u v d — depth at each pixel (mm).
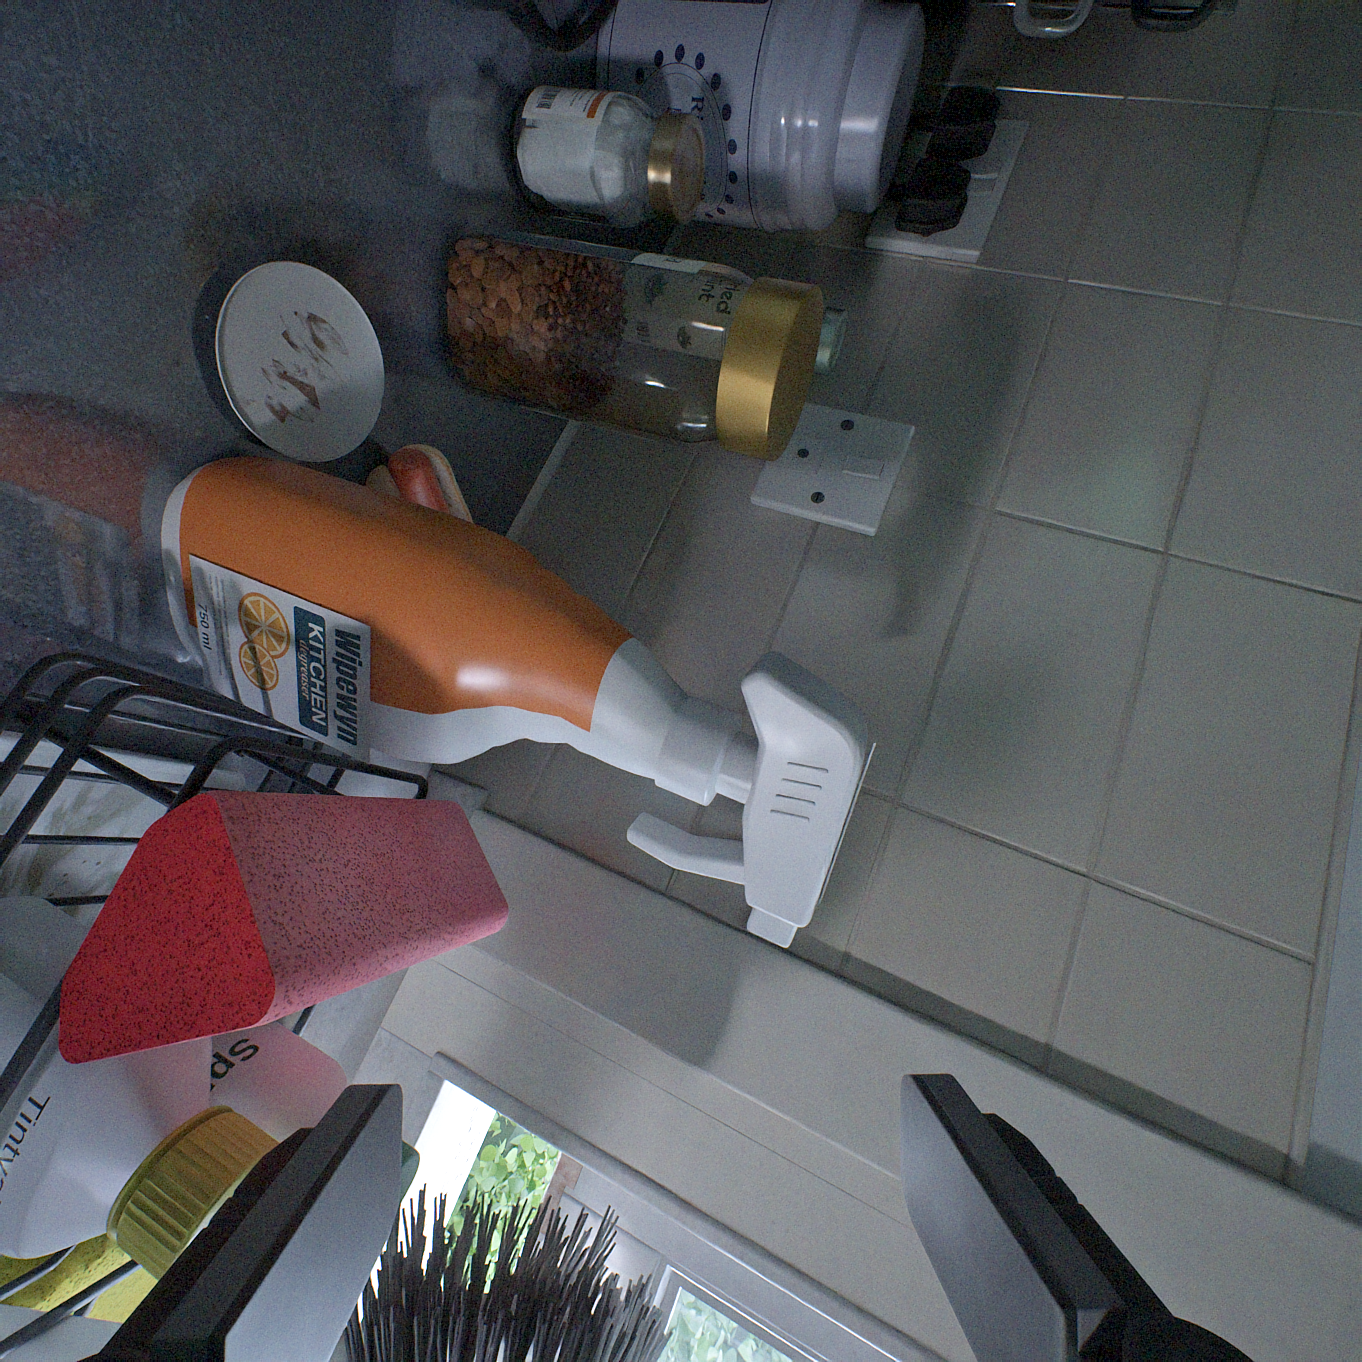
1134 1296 61
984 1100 272
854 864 323
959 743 335
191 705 197
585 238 389
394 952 174
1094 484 371
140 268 190
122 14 168
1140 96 466
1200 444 368
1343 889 293
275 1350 61
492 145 298
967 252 433
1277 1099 266
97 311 184
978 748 332
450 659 188
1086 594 350
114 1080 155
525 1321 161
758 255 475
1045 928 300
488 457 374
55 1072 153
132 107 176
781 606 378
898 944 308
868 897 318
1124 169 446
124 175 180
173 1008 138
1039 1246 63
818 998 295
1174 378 385
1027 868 310
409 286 282
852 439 396
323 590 199
